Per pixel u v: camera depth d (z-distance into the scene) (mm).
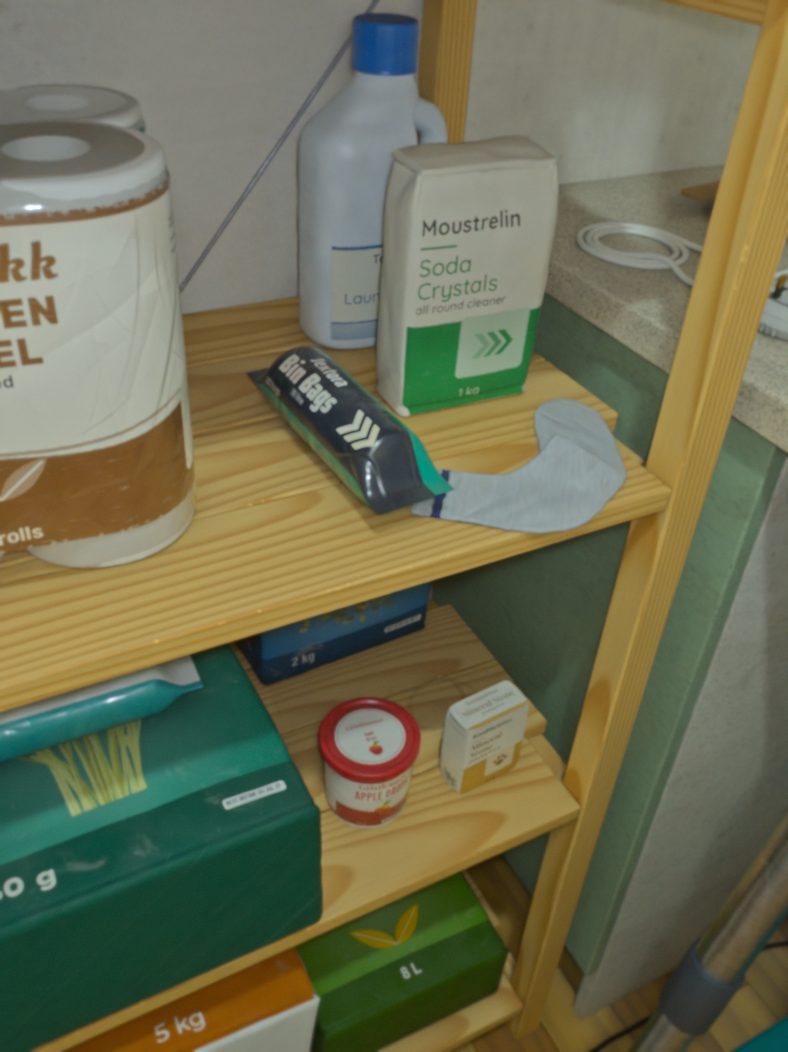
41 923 597
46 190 421
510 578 1029
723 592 739
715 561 737
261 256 866
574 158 967
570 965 1238
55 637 508
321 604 554
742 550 715
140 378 495
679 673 810
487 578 1076
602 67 921
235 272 863
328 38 783
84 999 664
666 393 639
